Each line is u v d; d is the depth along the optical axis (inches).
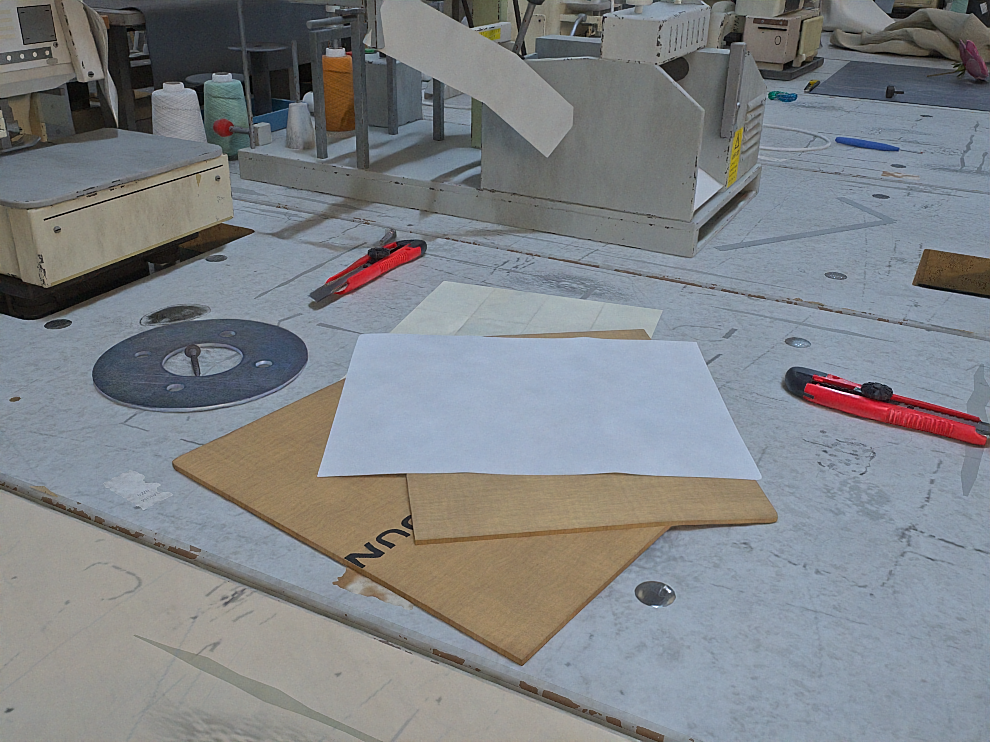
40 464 23.89
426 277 36.34
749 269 37.95
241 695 17.12
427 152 48.07
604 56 37.35
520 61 37.24
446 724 16.62
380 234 40.88
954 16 91.64
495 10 45.72
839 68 86.95
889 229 43.14
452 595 19.42
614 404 26.73
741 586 20.19
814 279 37.08
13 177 32.42
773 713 17.02
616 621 19.12
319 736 16.32
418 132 52.17
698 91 41.32
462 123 61.79
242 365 28.83
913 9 130.30
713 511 22.20
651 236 39.35
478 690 17.36
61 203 30.86
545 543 21.08
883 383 29.03
